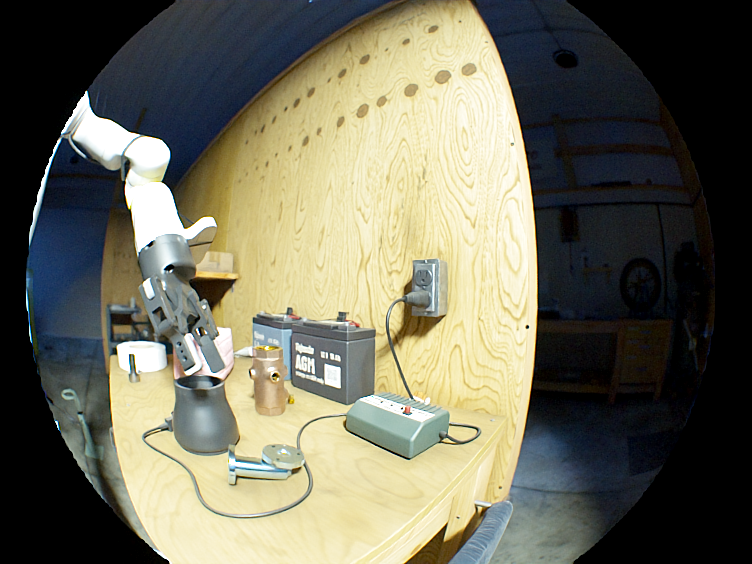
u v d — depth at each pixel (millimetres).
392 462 326
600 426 1704
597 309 2666
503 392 461
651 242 2252
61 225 3251
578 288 2943
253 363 462
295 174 898
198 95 2788
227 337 691
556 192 3120
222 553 127
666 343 1700
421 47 591
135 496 147
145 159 304
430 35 571
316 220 809
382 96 672
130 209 324
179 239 305
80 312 3787
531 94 2752
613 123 2545
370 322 666
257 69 2551
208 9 1315
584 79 2059
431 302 515
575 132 2989
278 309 916
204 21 1488
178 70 2149
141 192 296
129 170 310
